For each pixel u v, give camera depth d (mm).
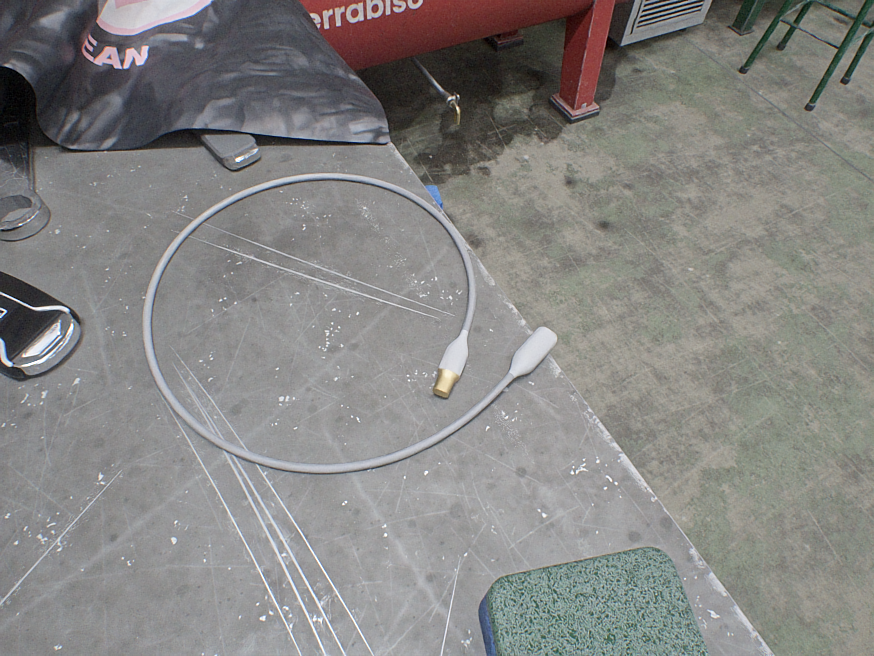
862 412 1257
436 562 220
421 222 317
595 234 1505
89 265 288
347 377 262
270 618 207
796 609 1026
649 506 237
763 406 1251
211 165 333
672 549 228
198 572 213
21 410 244
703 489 1140
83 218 305
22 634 199
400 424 251
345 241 307
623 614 184
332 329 276
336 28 1174
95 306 275
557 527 230
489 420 254
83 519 221
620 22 1895
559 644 179
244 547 219
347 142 350
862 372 1315
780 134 1787
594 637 180
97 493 227
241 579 213
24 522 219
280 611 208
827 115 1858
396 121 1712
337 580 215
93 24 339
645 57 1980
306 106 348
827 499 1143
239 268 293
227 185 325
